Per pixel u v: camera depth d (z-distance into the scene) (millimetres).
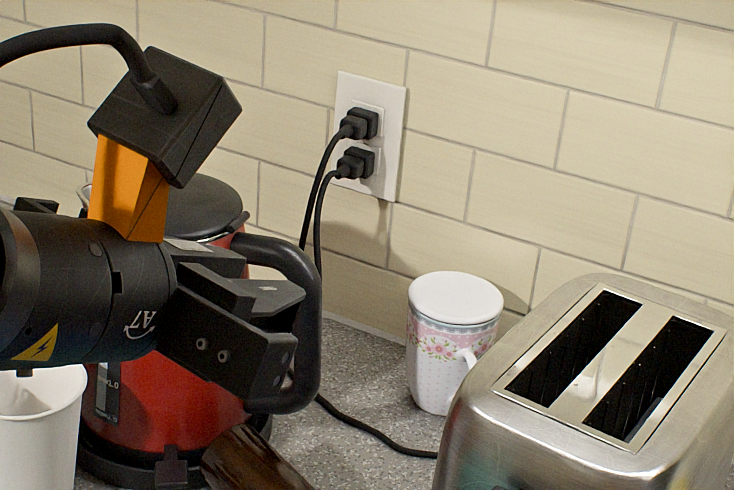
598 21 895
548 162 965
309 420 999
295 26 1033
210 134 431
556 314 824
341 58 1023
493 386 736
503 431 701
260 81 1076
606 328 873
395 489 927
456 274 1021
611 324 869
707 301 947
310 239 1124
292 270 847
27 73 1220
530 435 696
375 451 968
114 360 442
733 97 868
